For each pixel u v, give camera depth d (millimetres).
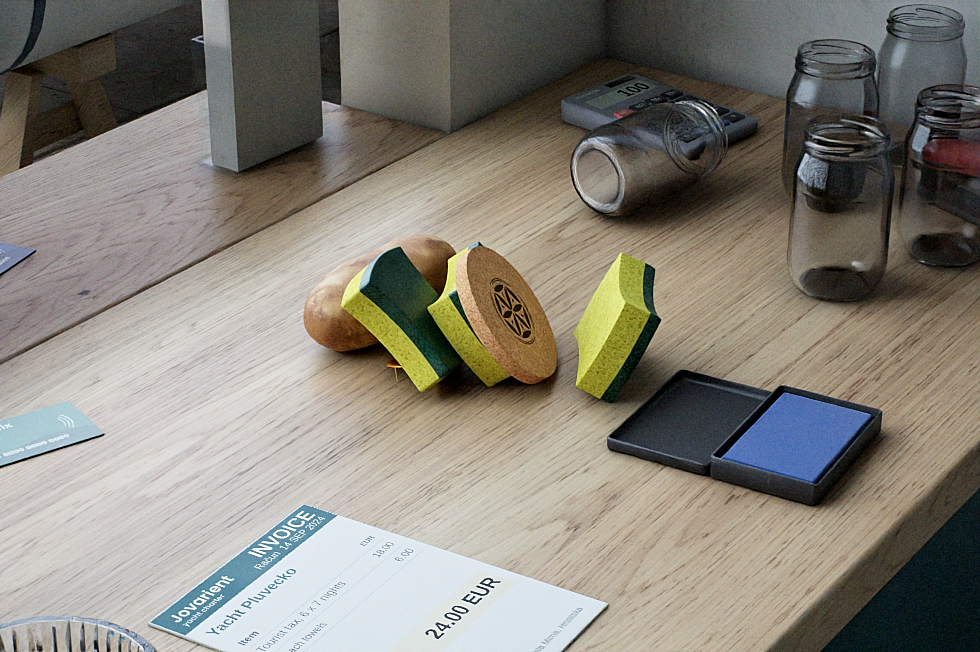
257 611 1216
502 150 1835
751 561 1265
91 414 1423
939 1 1841
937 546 1420
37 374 1473
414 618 1210
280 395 1447
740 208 1725
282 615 1212
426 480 1348
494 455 1375
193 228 1690
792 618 1213
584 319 1489
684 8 1991
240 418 1419
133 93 4517
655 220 1704
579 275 1614
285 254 1647
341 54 1917
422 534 1292
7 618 1213
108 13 3633
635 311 1405
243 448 1383
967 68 1849
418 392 1450
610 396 1432
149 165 1805
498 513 1313
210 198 1743
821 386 1458
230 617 1210
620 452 1377
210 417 1420
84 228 1690
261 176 1784
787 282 1603
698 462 1350
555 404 1436
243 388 1455
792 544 1282
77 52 3781
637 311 1406
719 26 1977
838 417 1391
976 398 1443
